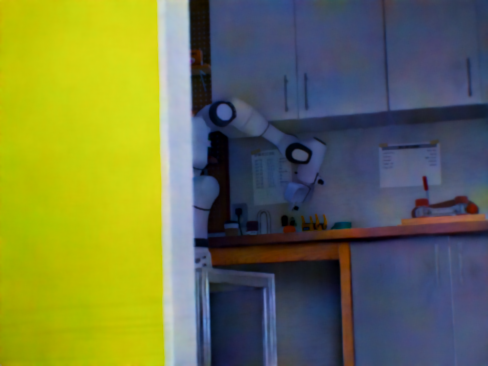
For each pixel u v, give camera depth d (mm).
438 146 5371
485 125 5334
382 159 5427
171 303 1815
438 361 4665
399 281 4747
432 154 5372
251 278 4546
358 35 5212
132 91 1885
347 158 5471
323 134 5516
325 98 5210
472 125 5348
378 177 5423
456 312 4674
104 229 1864
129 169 1867
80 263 1866
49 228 1888
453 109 5143
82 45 1918
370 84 5168
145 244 1843
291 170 5527
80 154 1892
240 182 5584
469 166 5326
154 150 1861
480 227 4622
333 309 5390
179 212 1885
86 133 1895
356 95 5177
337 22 5245
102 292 1850
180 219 1888
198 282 4308
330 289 5406
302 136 5540
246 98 5301
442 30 5122
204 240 4593
